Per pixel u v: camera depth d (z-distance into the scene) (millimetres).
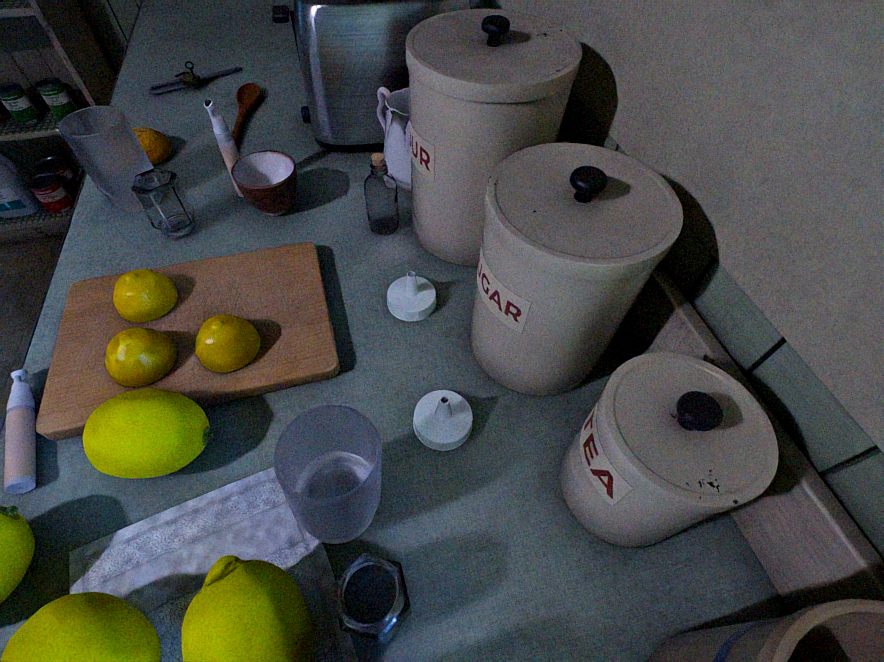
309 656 291
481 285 396
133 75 818
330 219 599
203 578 347
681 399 283
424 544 368
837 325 289
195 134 711
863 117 255
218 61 856
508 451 415
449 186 469
